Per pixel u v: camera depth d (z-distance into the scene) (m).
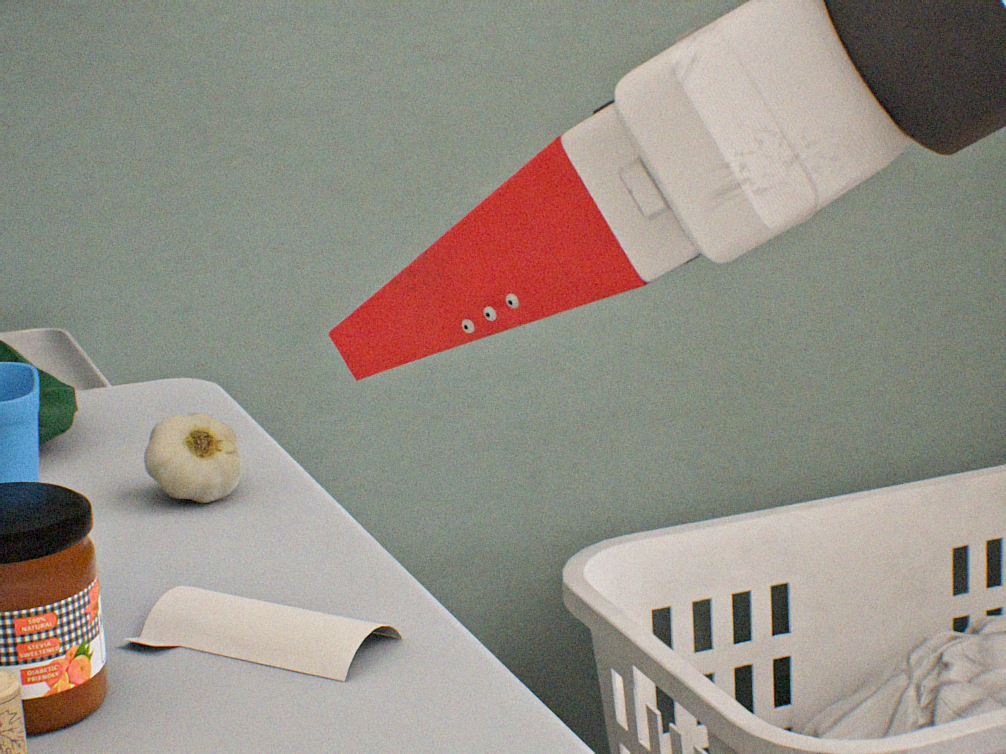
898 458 1.665
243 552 0.868
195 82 1.342
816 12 0.320
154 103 1.335
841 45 0.322
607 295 0.341
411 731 0.694
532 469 1.526
